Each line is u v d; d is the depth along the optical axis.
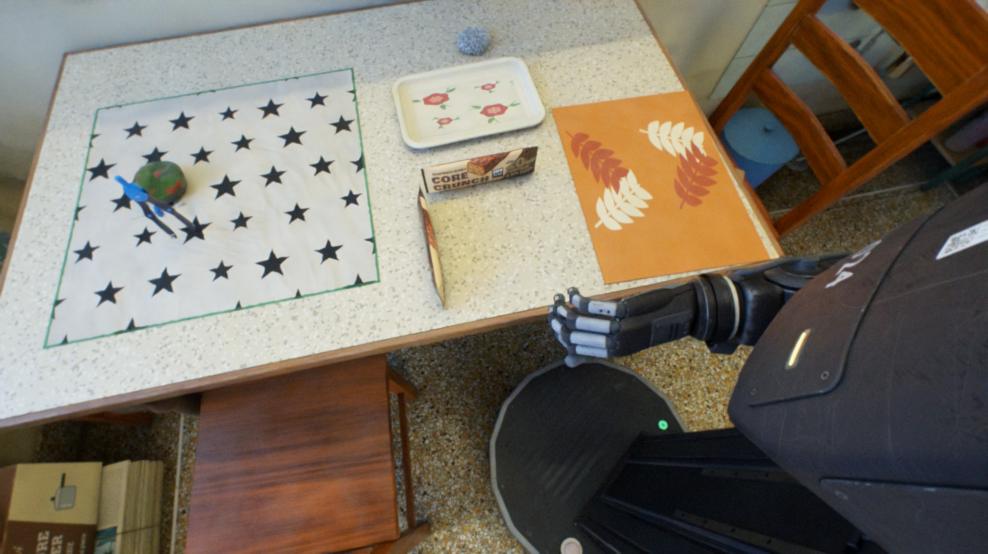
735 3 1.031
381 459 0.784
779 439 0.171
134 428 1.241
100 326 0.569
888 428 0.125
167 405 0.764
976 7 0.601
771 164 1.257
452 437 1.216
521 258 0.601
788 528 0.377
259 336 0.561
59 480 0.954
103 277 0.600
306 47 0.790
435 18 0.817
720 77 1.256
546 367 1.047
